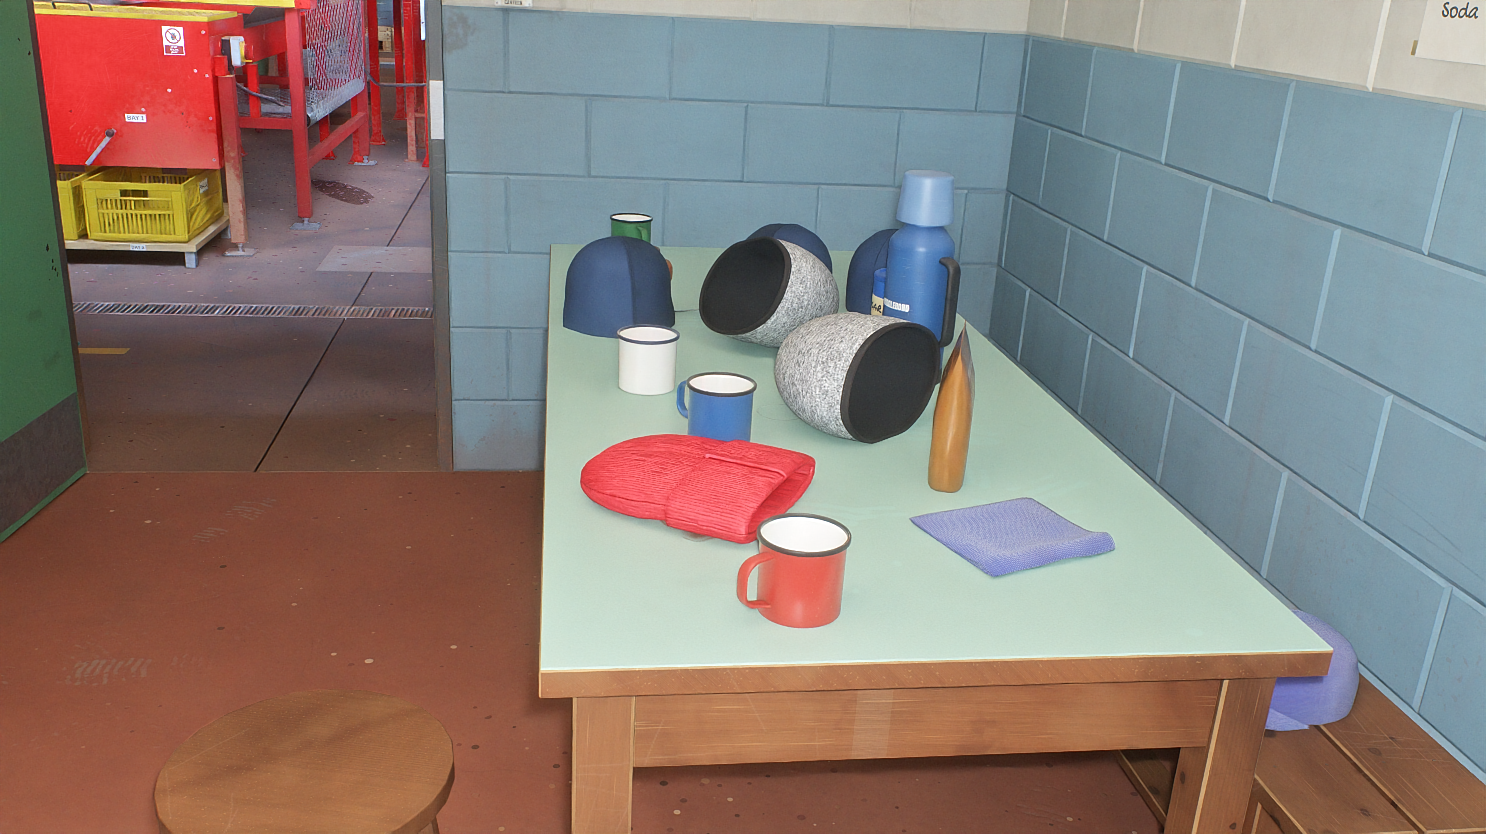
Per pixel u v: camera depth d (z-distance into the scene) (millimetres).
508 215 3168
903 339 1710
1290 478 2024
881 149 3237
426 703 2331
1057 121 2975
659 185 3191
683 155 3173
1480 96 1611
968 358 1486
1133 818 2121
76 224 5194
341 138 7021
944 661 1122
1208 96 2286
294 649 2484
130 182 5692
